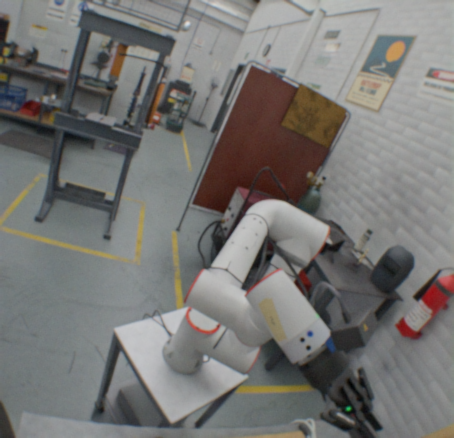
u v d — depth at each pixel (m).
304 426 0.719
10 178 2.528
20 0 3.062
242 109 2.488
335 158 2.844
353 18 2.950
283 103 2.510
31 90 3.807
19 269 1.740
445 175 1.657
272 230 0.833
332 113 2.604
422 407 1.376
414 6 2.059
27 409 1.079
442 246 1.587
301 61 3.958
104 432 0.524
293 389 1.835
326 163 2.969
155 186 3.716
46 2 3.184
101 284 1.982
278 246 0.847
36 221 2.208
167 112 7.976
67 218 2.428
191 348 0.857
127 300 1.965
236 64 7.595
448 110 1.688
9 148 2.995
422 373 1.461
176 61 7.965
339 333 0.361
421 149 1.879
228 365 0.837
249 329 0.504
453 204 1.568
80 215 2.548
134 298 2.009
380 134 2.309
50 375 1.278
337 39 3.207
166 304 2.092
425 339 1.523
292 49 4.404
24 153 3.047
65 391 1.247
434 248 1.638
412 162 1.941
